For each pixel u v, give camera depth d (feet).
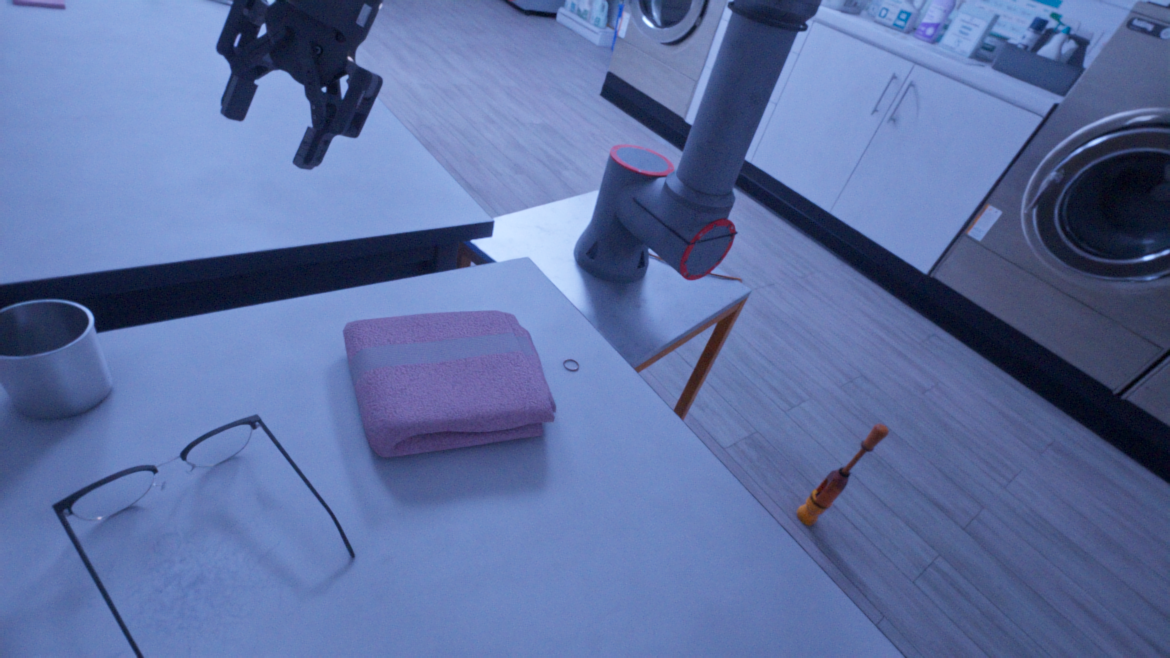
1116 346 7.649
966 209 8.620
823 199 10.355
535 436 1.937
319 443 1.718
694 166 2.764
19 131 2.546
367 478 1.668
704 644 1.536
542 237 3.689
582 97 13.930
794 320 8.402
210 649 1.262
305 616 1.356
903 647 4.815
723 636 1.565
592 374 2.241
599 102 13.953
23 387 1.478
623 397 2.185
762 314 8.315
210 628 1.292
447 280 2.474
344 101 1.565
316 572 1.437
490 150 10.339
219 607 1.328
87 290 2.041
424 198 2.950
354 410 1.839
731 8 2.381
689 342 7.365
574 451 1.929
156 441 1.598
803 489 5.903
